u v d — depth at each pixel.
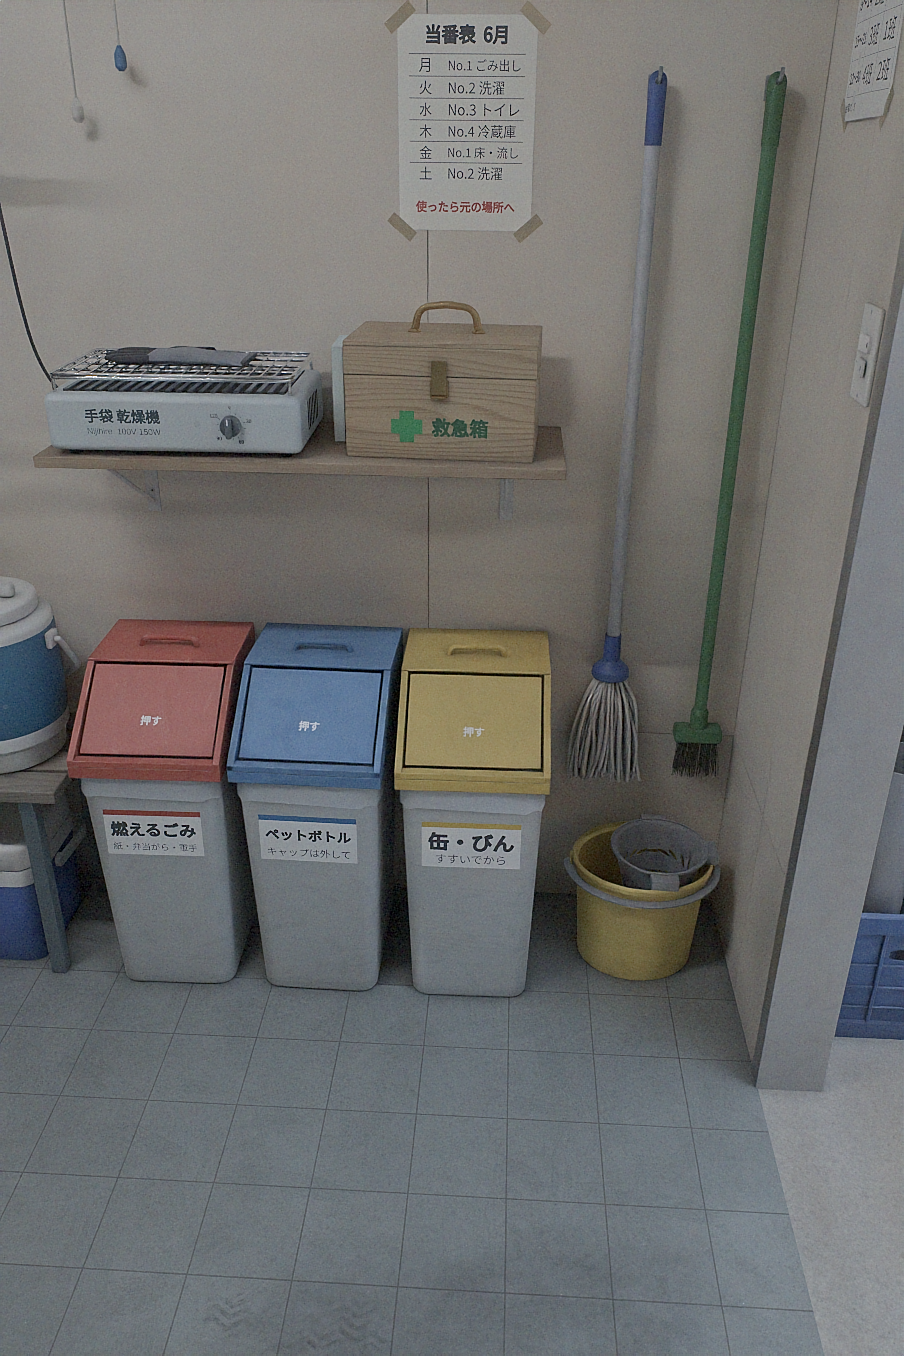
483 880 1.891
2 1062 1.871
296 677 1.871
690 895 1.976
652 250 1.728
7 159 1.721
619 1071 1.865
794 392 1.742
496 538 1.958
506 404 1.611
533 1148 1.721
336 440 1.754
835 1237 1.586
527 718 1.828
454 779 1.784
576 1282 1.520
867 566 1.411
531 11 1.591
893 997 1.907
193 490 1.949
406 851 1.888
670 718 2.102
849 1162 1.703
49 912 2.005
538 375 1.664
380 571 1.999
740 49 1.598
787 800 1.704
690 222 1.706
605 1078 1.851
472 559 1.979
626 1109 1.792
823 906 1.658
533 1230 1.592
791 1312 1.484
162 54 1.643
